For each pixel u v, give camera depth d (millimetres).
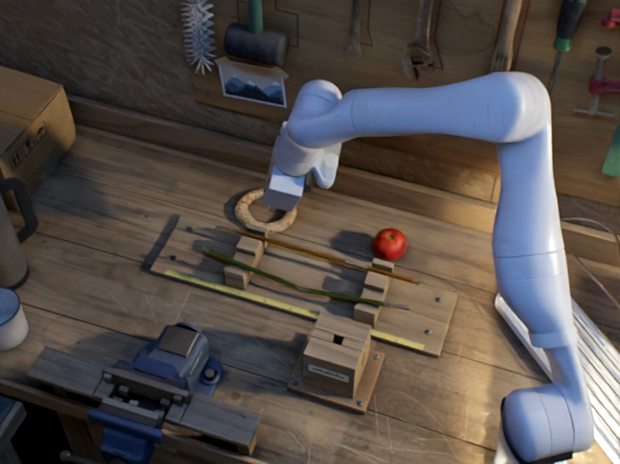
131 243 1817
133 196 1895
